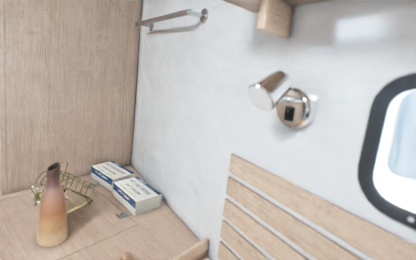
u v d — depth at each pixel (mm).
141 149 1101
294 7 469
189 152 775
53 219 636
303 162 455
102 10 973
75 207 772
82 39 940
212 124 678
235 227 604
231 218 605
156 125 972
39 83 867
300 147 460
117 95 1084
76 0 901
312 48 440
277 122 502
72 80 942
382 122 349
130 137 1171
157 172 966
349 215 383
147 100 1045
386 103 345
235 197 593
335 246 400
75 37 922
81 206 784
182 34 808
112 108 1079
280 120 476
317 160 433
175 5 846
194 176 752
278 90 400
